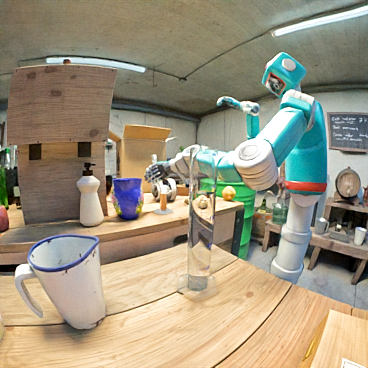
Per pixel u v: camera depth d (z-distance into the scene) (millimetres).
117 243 359
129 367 93
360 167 1120
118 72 1576
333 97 1249
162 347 132
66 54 926
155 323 173
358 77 746
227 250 647
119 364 94
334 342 59
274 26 691
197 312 199
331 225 1299
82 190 352
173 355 121
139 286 253
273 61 341
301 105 257
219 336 150
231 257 360
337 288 786
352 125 1115
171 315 191
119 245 363
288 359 85
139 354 116
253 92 2108
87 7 451
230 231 634
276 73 358
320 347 63
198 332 160
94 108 314
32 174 307
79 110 295
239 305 207
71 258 190
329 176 1512
